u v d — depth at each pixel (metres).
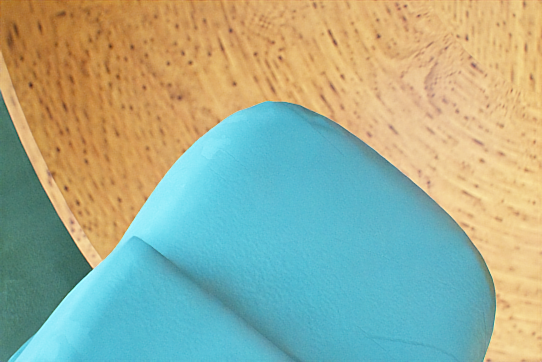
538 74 0.213
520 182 0.216
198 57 0.226
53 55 0.218
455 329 0.123
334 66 0.226
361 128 0.226
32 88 0.217
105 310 0.101
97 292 0.102
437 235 0.128
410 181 0.131
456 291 0.125
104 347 0.099
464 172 0.220
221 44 0.226
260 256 0.116
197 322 0.104
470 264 0.128
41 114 0.218
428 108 0.223
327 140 0.127
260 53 0.227
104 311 0.101
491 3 0.213
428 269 0.125
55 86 0.219
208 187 0.118
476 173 0.219
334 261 0.120
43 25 0.216
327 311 0.117
